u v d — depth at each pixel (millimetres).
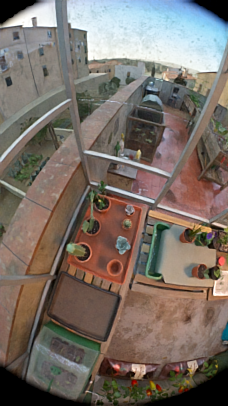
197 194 1881
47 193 589
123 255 680
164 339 800
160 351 701
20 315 310
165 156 2321
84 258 584
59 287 549
